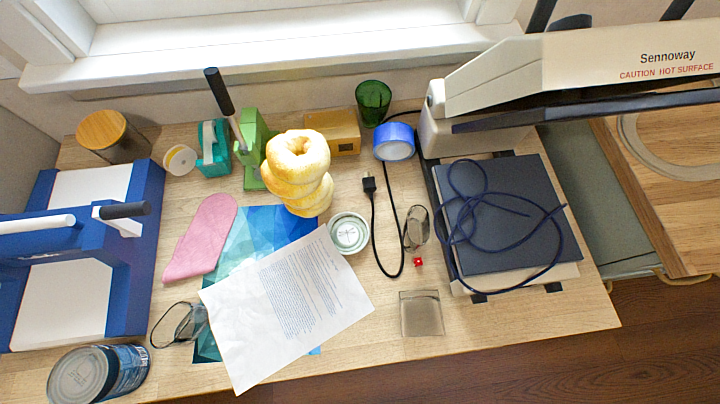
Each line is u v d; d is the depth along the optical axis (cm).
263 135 69.8
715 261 50.4
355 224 67.6
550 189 60.4
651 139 59.8
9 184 66.1
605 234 65.4
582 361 126.0
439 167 62.2
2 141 65.7
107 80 57.5
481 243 56.0
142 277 59.9
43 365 57.2
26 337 53.4
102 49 59.6
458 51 62.7
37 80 56.4
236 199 70.7
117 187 64.8
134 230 55.9
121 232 55.3
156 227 66.4
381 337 59.6
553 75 27.4
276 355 58.1
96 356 48.0
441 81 59.1
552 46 26.9
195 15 63.1
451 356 126.3
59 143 79.4
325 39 61.2
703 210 54.0
